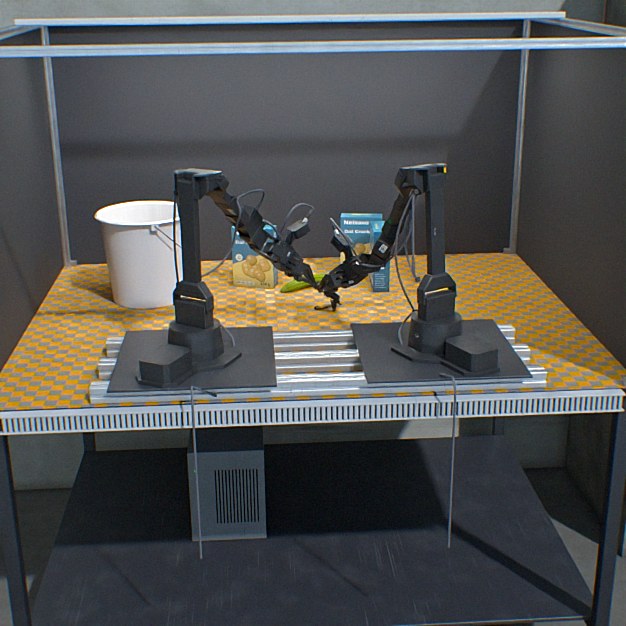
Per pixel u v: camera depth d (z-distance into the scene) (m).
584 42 1.984
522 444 3.695
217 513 2.842
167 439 3.587
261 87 3.074
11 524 2.280
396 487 3.154
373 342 2.411
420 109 3.130
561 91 2.766
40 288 2.842
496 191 3.239
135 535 2.903
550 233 2.910
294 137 3.134
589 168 2.558
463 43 1.964
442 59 3.081
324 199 3.210
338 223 3.241
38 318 2.737
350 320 2.696
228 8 3.089
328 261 3.237
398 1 3.116
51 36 2.981
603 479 3.322
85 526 2.953
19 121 2.647
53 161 3.088
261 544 2.851
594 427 3.394
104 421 2.166
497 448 3.401
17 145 2.616
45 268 2.919
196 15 3.089
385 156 3.175
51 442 3.559
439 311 2.326
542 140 2.960
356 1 3.108
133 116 3.079
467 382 2.243
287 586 2.657
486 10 3.144
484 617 2.522
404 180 2.272
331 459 3.338
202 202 3.187
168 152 3.124
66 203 3.159
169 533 2.911
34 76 2.851
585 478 3.505
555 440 3.699
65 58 3.006
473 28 3.055
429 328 2.296
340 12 3.116
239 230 2.448
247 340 2.433
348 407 2.194
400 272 3.113
